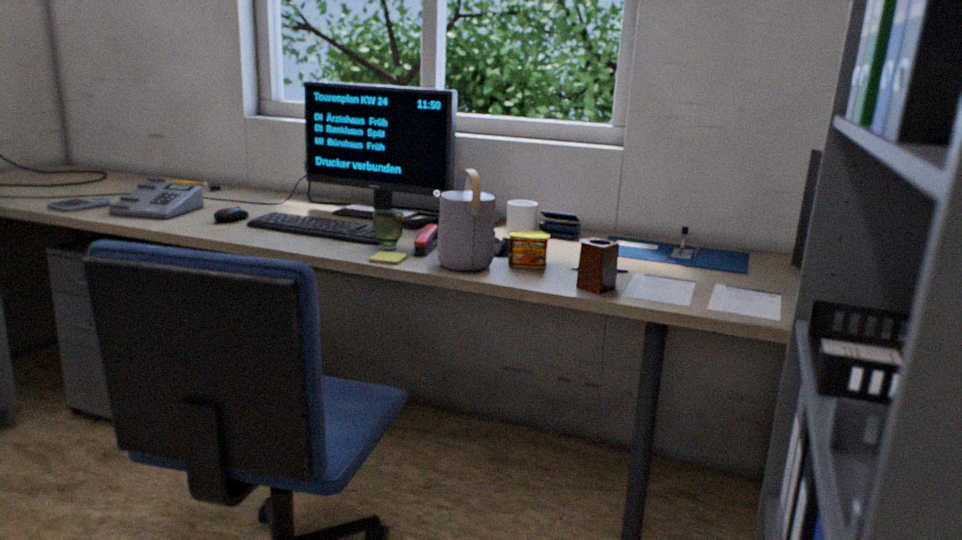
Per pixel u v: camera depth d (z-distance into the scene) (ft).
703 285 5.641
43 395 8.472
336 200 8.255
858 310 3.830
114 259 4.024
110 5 8.861
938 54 2.158
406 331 8.530
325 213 7.547
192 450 4.289
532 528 6.461
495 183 7.653
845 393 3.173
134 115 9.166
